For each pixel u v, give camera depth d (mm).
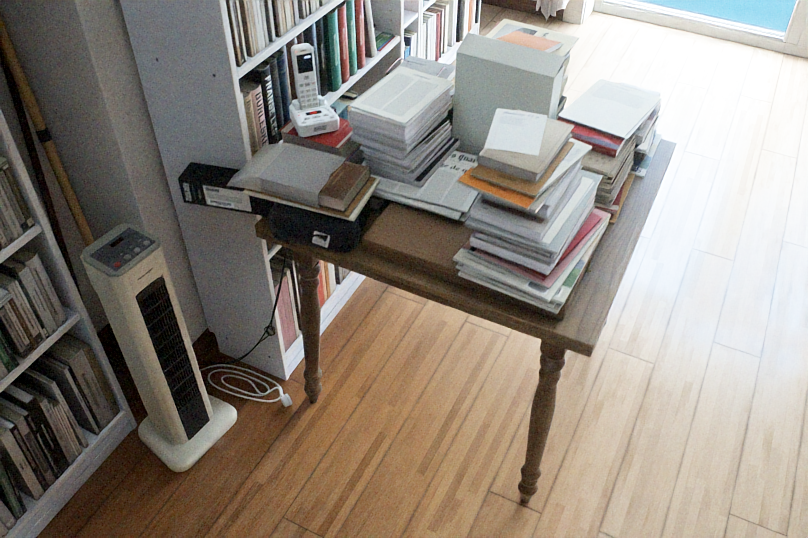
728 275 2611
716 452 2085
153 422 2044
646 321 2451
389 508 1964
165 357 1826
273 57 1692
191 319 2237
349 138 1689
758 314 2473
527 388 2252
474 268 1470
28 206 1564
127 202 1872
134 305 1662
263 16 1588
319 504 1972
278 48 1664
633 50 3834
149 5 1522
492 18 4098
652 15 4039
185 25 1511
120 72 1657
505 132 1454
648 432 2135
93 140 1767
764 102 3469
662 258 2675
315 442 2113
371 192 1643
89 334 1846
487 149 1416
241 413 2184
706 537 1899
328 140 1683
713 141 3225
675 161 3113
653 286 2571
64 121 1774
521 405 2206
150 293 1688
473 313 1522
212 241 1972
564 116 1717
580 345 1435
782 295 2539
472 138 1851
